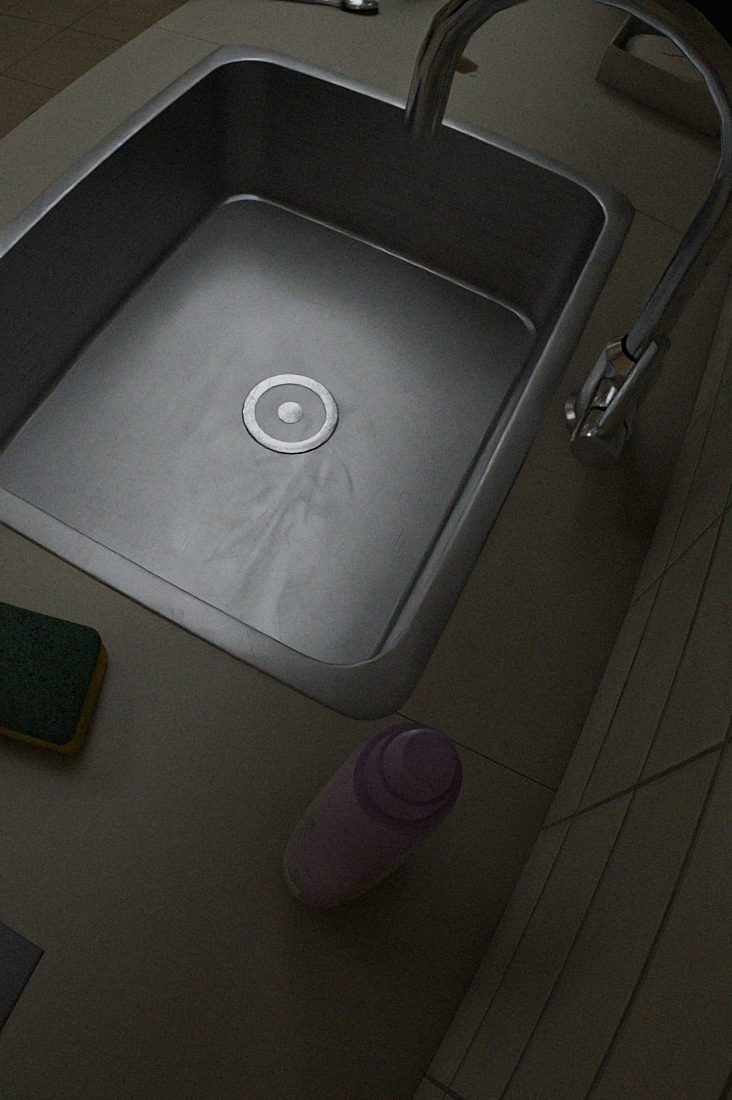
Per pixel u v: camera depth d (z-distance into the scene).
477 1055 0.332
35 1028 0.368
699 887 0.232
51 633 0.431
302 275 0.826
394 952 0.416
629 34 0.854
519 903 0.413
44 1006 0.374
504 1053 0.304
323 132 0.770
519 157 0.704
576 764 0.454
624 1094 0.196
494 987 0.370
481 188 0.750
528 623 0.509
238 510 0.704
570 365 0.602
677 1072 0.179
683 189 0.726
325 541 0.703
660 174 0.731
